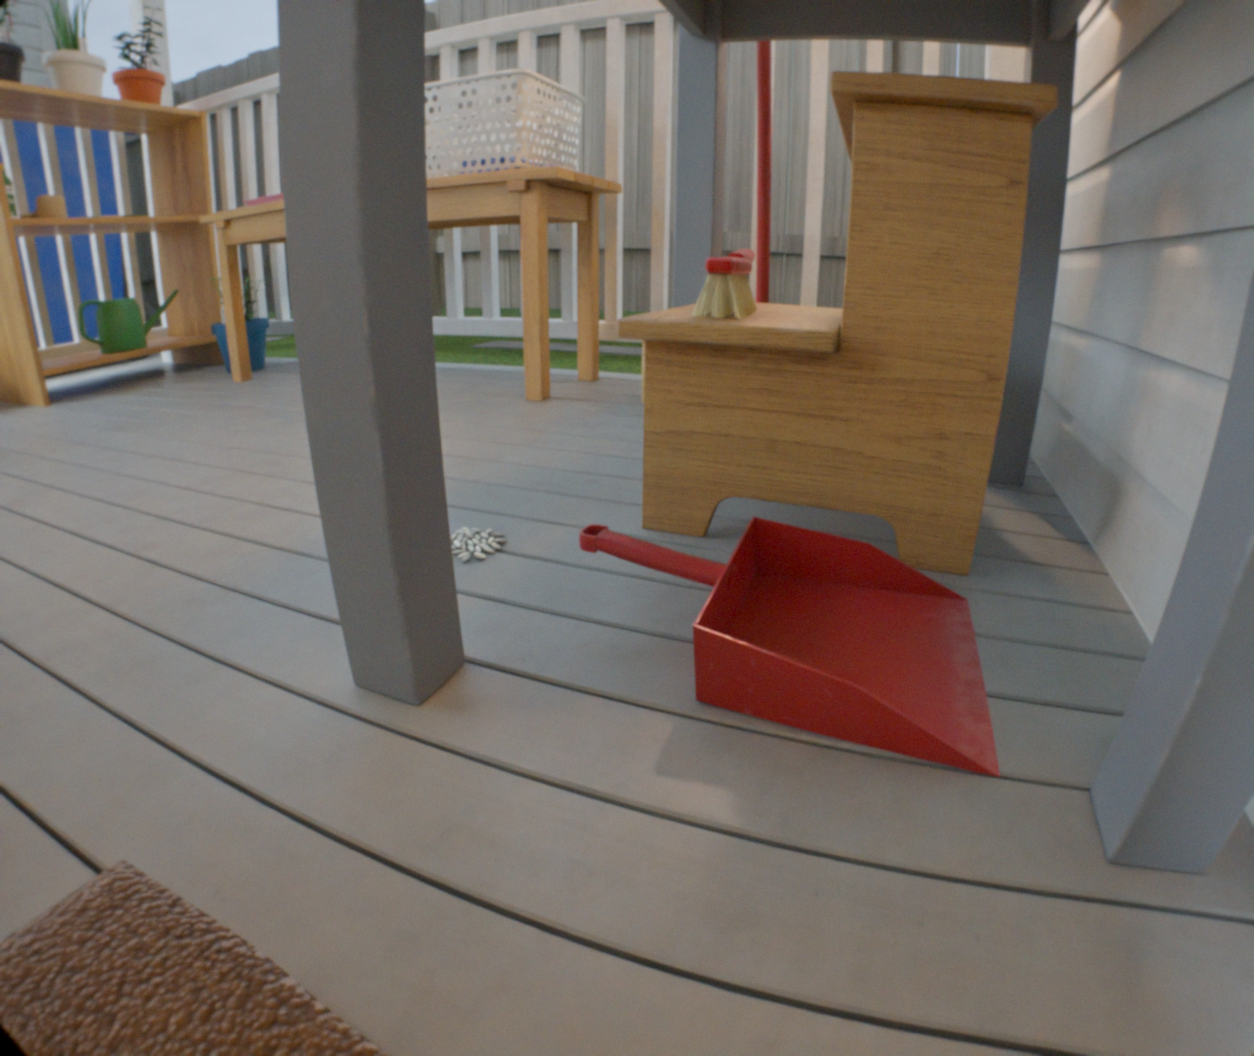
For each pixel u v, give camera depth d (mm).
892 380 581
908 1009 232
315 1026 204
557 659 485
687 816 345
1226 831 260
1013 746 388
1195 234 462
